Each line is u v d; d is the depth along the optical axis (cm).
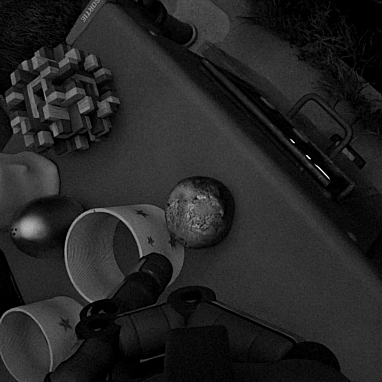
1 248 42.8
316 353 12.0
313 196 34.7
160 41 41.1
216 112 32.4
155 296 20.3
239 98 40.2
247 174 31.0
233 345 13.4
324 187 37.0
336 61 93.7
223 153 31.8
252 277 30.8
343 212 38.9
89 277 32.6
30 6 140.6
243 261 31.1
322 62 97.2
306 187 35.5
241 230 31.2
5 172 34.3
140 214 31.0
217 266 32.0
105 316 15.2
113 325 14.6
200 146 32.6
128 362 14.3
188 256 33.1
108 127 36.0
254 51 106.5
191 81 33.6
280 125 48.5
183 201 29.4
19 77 31.6
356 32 93.8
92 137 34.7
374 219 50.2
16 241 32.0
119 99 36.0
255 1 104.8
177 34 108.0
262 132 40.7
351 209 43.4
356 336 27.4
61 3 134.4
